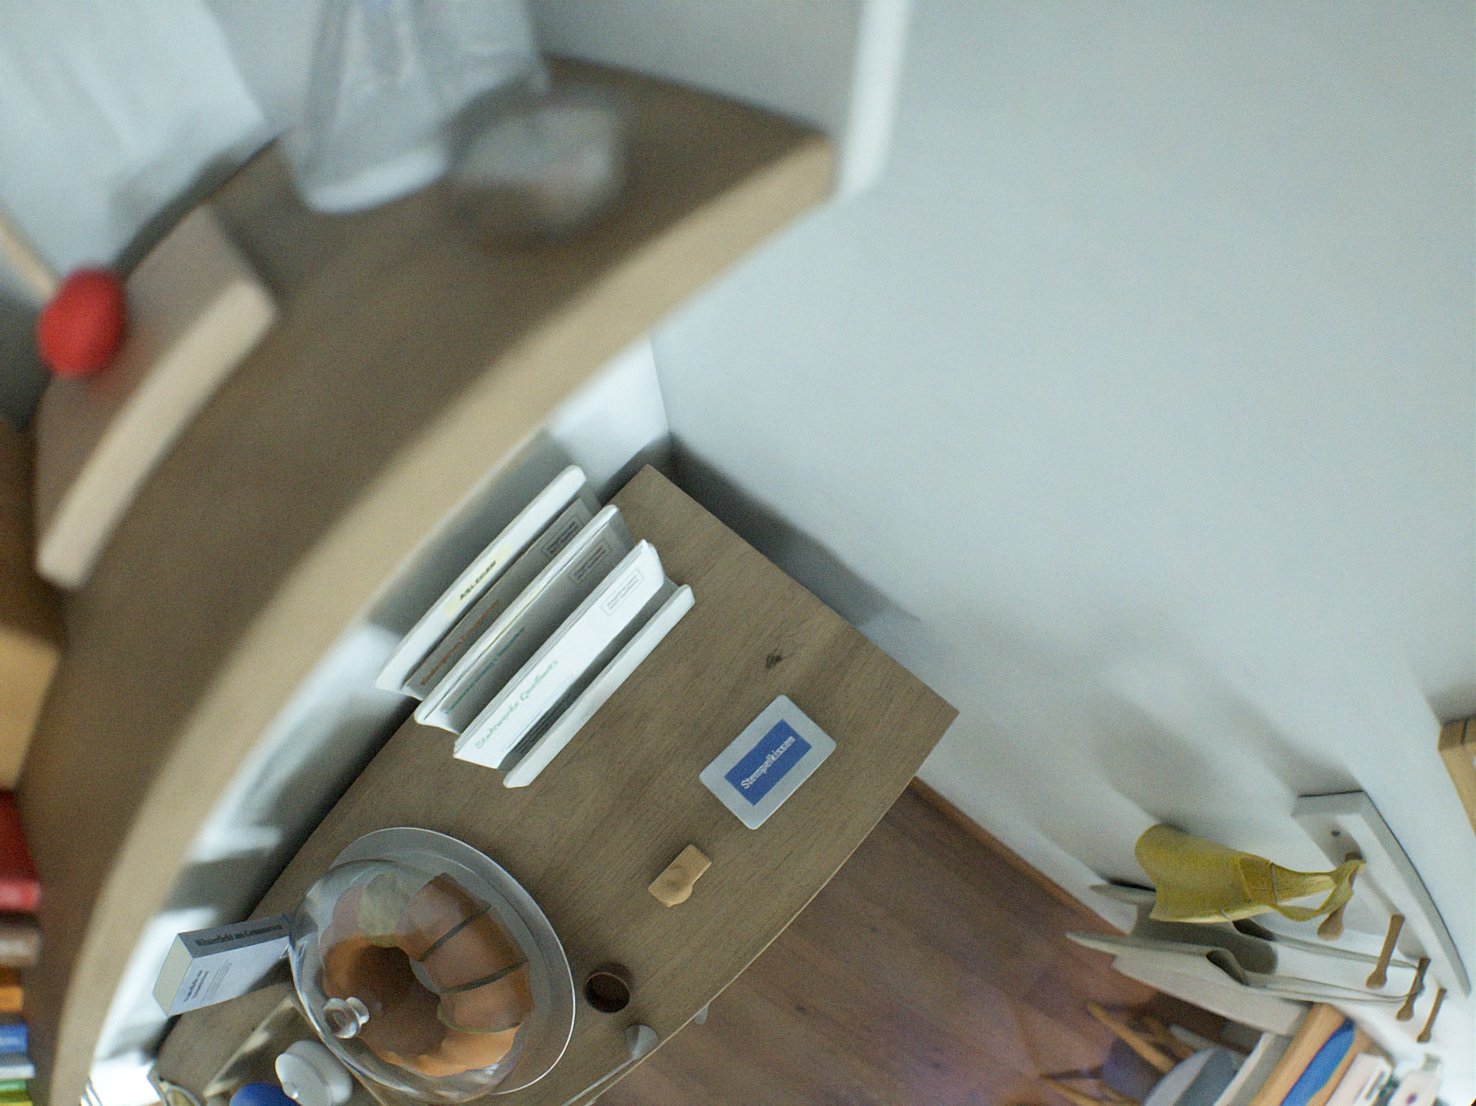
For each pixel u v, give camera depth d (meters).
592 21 0.120
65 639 0.071
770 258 0.304
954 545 0.402
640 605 0.486
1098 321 0.189
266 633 0.074
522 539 0.438
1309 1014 0.371
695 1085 0.985
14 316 0.078
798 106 0.113
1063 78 0.122
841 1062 1.001
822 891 1.178
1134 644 0.317
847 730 0.504
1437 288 0.061
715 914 0.445
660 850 0.468
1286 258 0.107
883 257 0.248
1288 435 0.148
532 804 0.482
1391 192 0.059
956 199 0.194
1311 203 0.087
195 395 0.087
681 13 0.104
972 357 0.258
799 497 0.534
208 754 0.071
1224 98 0.087
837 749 0.498
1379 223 0.069
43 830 0.052
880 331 0.291
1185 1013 0.925
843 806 0.479
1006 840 1.094
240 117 0.126
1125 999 0.984
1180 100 0.099
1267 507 0.175
